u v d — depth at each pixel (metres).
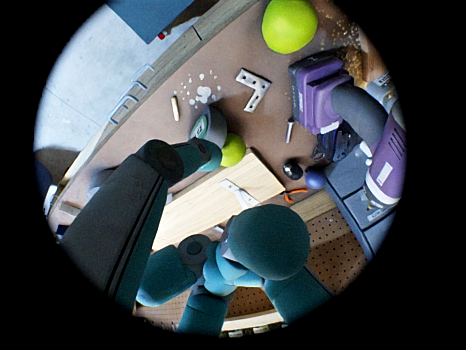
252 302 0.532
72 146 1.266
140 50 0.921
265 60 0.245
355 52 0.253
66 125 1.129
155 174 0.057
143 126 0.285
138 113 0.266
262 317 0.400
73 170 1.189
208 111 0.263
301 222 0.051
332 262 0.463
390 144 0.125
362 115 0.167
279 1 0.156
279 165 0.441
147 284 0.065
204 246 0.083
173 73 0.235
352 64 0.269
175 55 0.480
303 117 0.285
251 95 0.282
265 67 0.252
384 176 0.145
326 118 0.245
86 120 1.144
